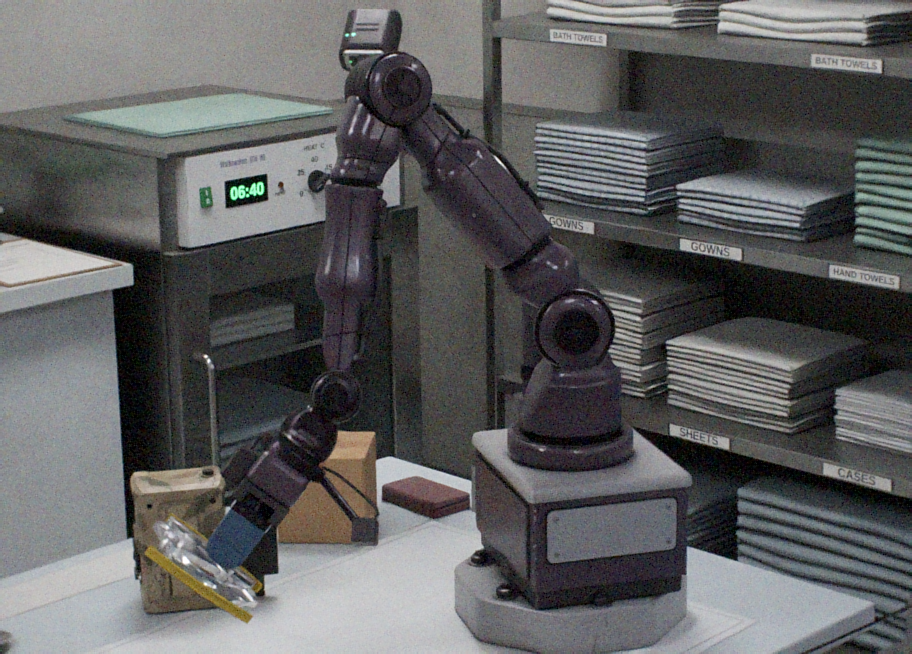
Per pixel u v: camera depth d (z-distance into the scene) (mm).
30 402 3620
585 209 4081
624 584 2105
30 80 4194
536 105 4642
